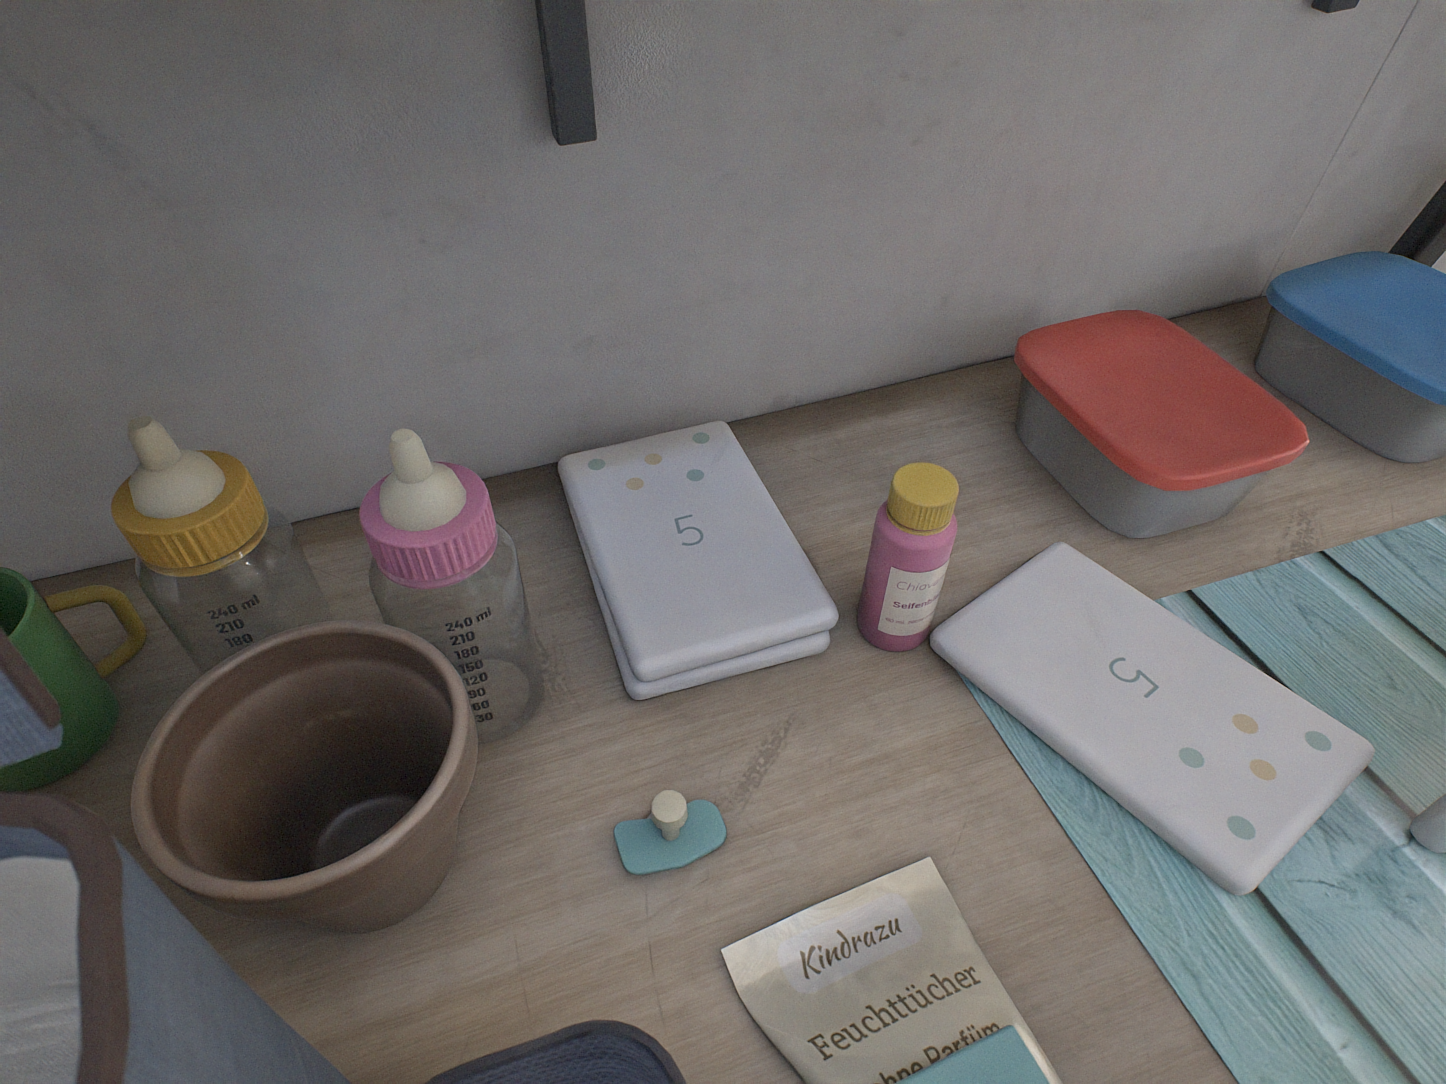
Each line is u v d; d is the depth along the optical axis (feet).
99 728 1.441
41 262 1.368
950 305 2.014
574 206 1.568
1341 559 1.699
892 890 1.270
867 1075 1.061
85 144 1.285
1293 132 2.004
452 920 1.264
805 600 1.513
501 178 1.495
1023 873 1.300
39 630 1.305
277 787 1.259
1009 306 2.077
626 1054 0.838
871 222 1.794
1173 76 1.800
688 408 1.967
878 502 1.823
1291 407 2.012
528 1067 0.825
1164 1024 1.170
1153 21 1.703
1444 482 1.843
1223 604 1.628
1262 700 1.428
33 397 1.499
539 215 1.559
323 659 1.234
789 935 1.227
